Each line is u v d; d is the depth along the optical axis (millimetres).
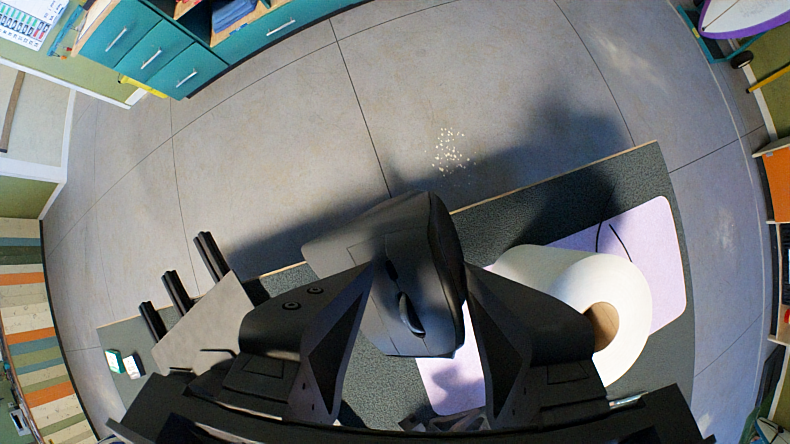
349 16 1360
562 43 1145
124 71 991
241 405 58
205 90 1528
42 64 789
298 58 1404
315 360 103
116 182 1698
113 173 1715
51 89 1697
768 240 780
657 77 1026
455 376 434
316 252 183
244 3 1092
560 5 1143
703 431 812
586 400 52
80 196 1856
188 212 1506
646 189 384
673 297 359
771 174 674
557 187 419
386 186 1288
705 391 864
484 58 1221
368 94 1320
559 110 1149
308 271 491
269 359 70
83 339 1838
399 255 134
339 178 1330
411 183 1268
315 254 184
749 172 848
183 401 56
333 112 1349
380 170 1295
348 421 469
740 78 830
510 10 1198
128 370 570
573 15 1129
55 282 2018
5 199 1364
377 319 157
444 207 193
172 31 953
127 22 752
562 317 69
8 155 1169
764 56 529
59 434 1332
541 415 52
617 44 1078
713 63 892
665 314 361
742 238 866
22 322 1503
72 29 784
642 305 186
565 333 63
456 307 118
